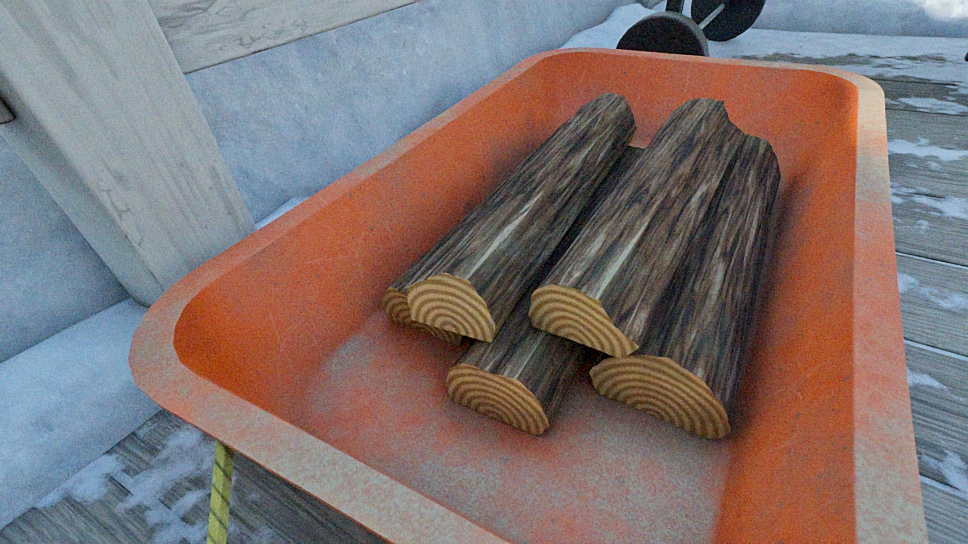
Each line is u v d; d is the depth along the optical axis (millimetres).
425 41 709
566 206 443
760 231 482
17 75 273
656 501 319
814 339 318
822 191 468
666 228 397
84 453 364
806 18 1120
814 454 251
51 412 353
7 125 318
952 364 404
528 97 677
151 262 357
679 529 306
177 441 377
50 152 308
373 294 462
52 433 351
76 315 421
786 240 487
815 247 405
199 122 355
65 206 365
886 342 273
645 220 375
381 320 460
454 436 362
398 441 361
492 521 314
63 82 289
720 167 489
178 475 355
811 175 533
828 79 595
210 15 363
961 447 349
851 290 309
